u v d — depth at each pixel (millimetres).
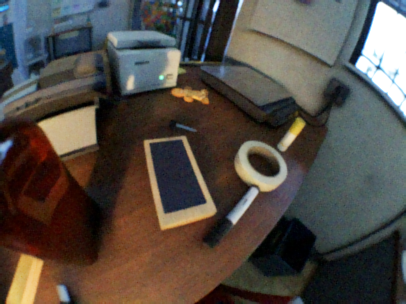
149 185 221
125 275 120
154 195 192
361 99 424
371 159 434
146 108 359
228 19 683
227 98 500
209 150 306
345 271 426
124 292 102
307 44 518
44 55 1169
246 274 695
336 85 476
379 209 390
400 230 230
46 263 77
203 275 144
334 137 578
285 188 276
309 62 563
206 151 302
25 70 1053
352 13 280
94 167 213
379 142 389
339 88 424
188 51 1394
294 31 534
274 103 454
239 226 204
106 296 89
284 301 177
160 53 353
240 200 226
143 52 324
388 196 348
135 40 317
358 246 479
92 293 83
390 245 234
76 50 1810
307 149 401
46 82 220
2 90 145
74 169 196
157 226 179
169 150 257
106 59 313
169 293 118
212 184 250
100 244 137
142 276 126
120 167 228
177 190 207
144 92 413
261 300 240
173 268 143
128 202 192
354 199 526
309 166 345
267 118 424
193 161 252
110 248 138
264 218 221
